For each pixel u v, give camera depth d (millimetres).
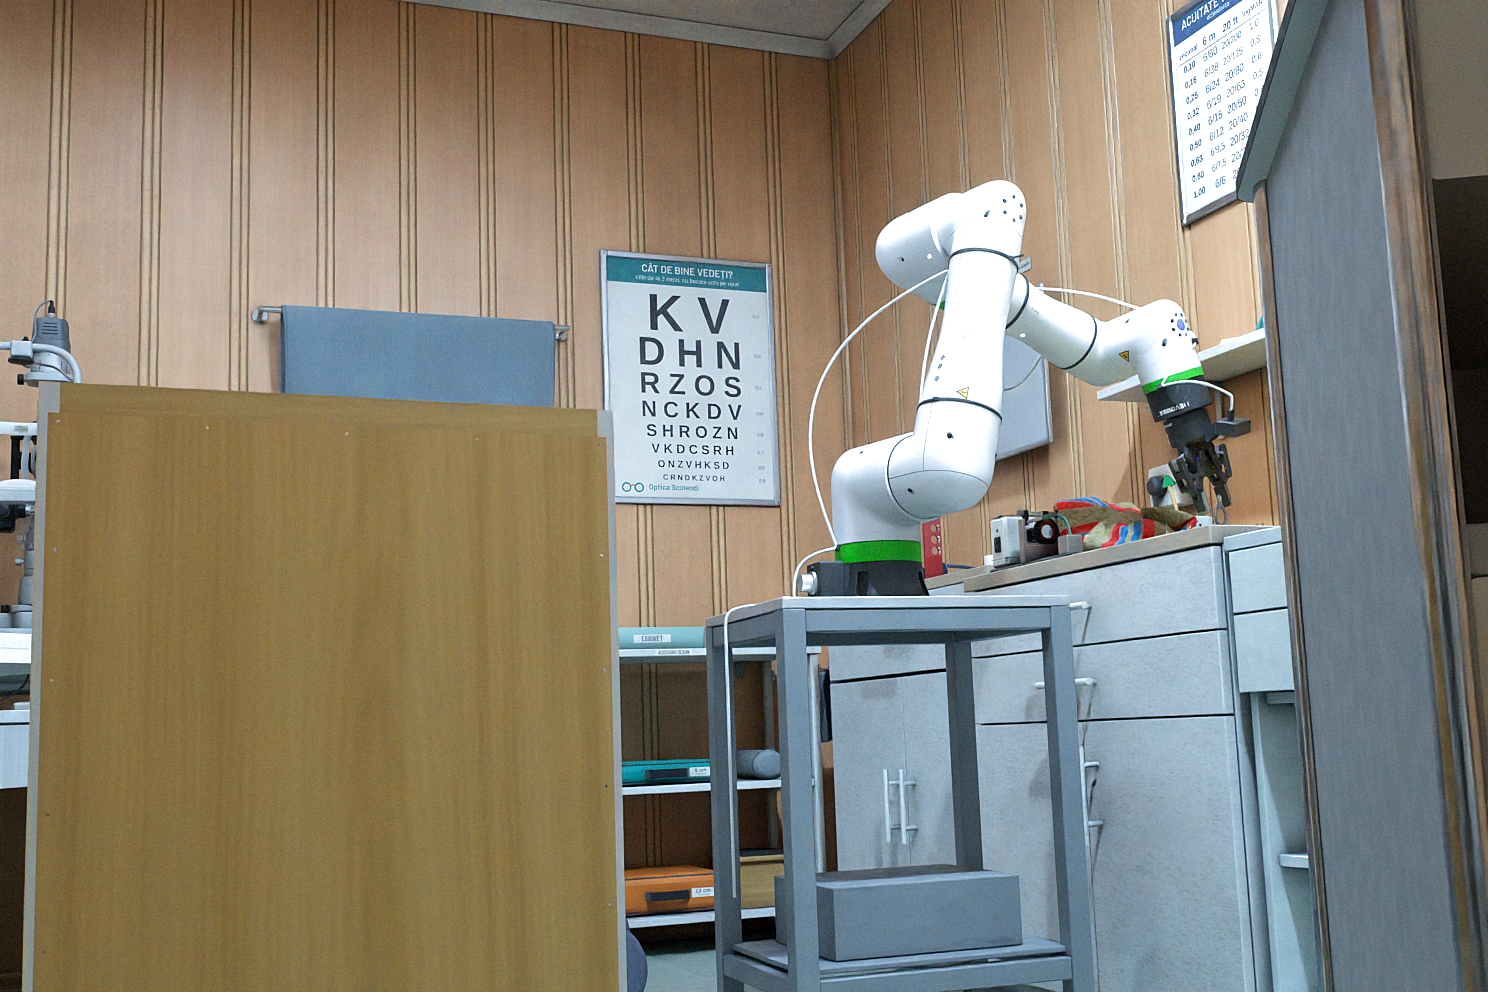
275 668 1224
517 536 1318
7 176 3877
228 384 4004
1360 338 702
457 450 1307
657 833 4255
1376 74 606
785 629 2153
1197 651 2338
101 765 1164
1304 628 927
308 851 1215
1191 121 3132
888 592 2331
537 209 4381
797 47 4755
